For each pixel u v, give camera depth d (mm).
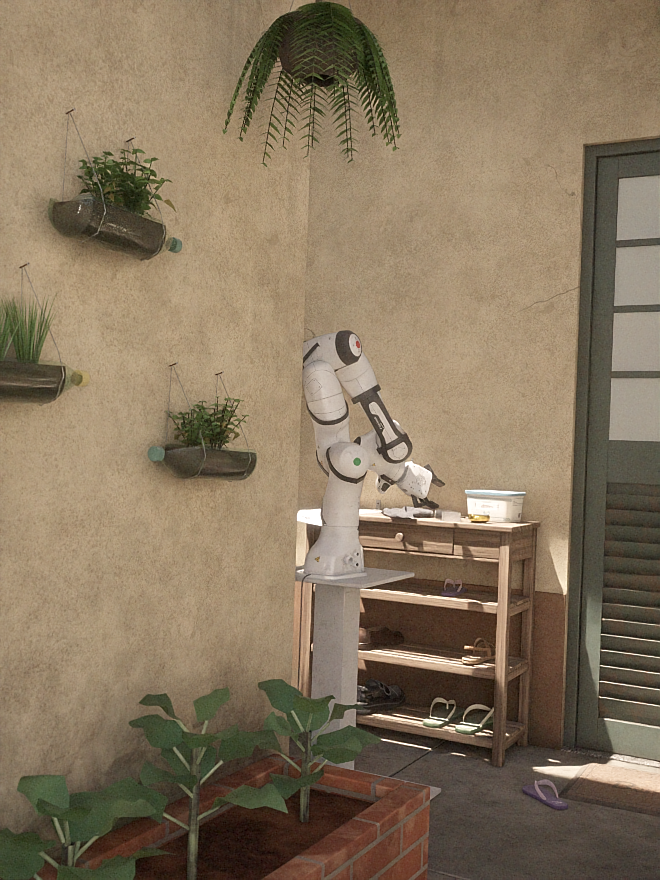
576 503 3576
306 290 4088
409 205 3872
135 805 1627
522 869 2545
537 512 3614
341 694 2923
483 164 3730
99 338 1968
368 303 3951
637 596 3494
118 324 2015
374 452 3226
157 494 2141
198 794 1930
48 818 1889
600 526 3553
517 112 3669
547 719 3574
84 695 1964
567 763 3410
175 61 2145
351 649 2968
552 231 3601
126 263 2029
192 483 2248
